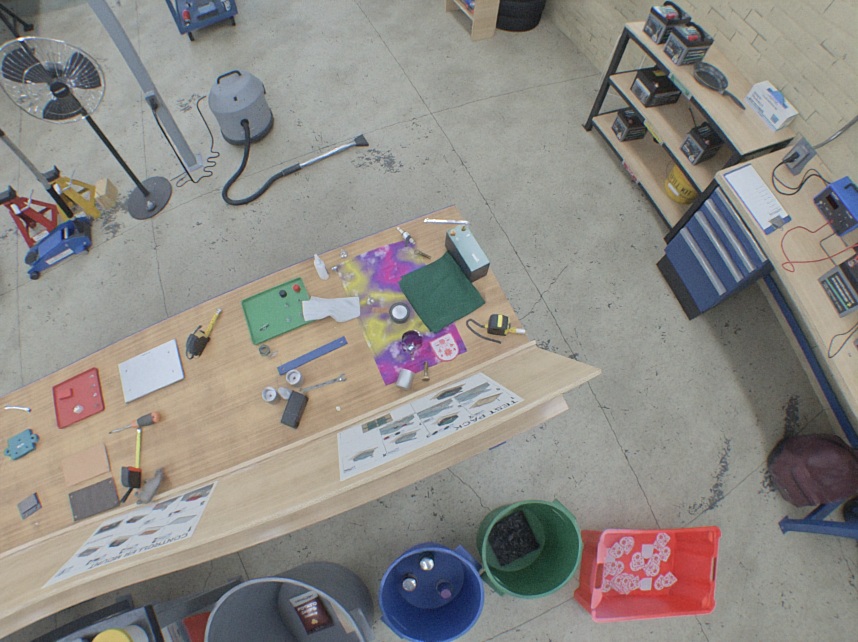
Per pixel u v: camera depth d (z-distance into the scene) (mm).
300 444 1164
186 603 1299
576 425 2140
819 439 1776
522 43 3116
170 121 2229
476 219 2521
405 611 1680
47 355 2141
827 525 1653
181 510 990
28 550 1005
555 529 1798
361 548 1910
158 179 2553
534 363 1168
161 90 2880
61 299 2267
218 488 1070
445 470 2050
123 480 1063
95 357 1256
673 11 1841
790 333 2311
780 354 2303
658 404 2185
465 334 1330
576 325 2321
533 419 1220
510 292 2372
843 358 1387
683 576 1772
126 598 1724
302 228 2466
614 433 2130
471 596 1633
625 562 1900
